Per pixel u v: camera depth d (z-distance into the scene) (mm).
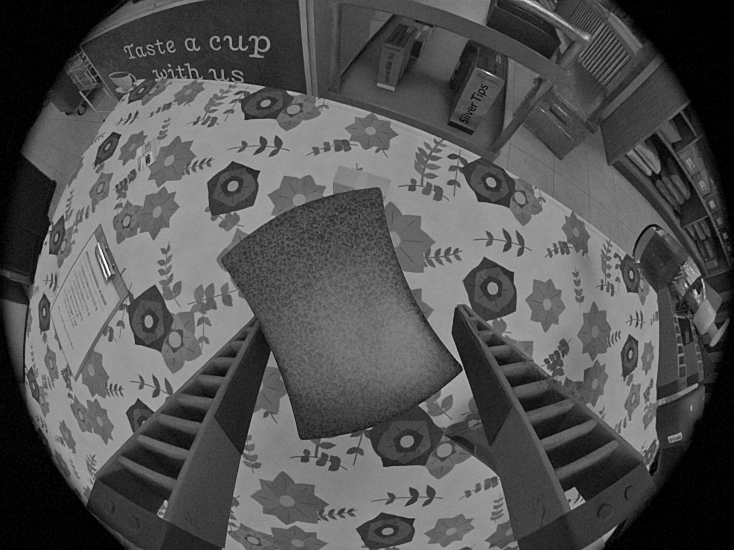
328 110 384
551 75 316
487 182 380
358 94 615
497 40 308
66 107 912
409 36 496
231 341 97
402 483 288
